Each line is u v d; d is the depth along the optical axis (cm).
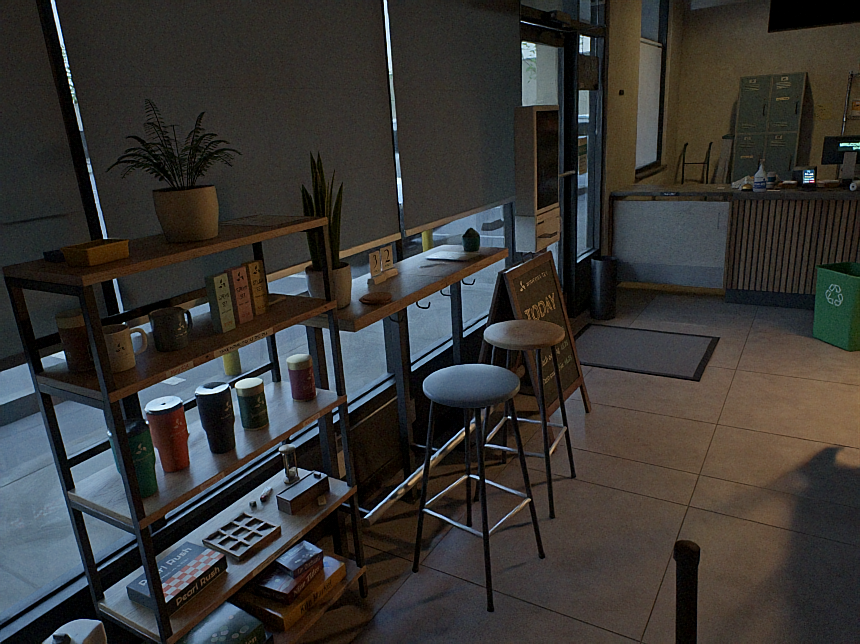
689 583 57.6
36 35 143.8
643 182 646.4
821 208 472.0
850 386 360.5
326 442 225.1
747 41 698.5
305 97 219.2
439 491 284.7
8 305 144.5
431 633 206.0
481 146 335.3
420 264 263.8
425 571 234.6
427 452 219.9
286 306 187.3
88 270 128.1
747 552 233.4
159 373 140.7
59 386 140.8
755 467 287.1
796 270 491.3
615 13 505.7
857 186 458.9
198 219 152.6
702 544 239.2
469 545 247.3
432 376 220.4
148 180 171.5
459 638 203.3
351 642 204.8
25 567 251.6
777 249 495.0
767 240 495.5
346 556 241.7
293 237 221.3
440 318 534.0
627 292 573.7
